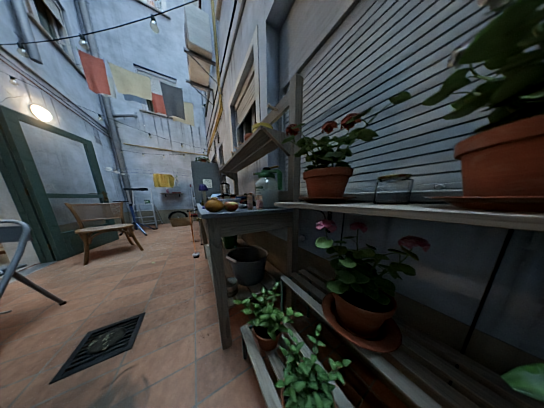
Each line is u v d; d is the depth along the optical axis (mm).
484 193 181
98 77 2076
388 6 442
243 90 1340
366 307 331
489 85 199
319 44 653
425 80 399
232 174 1488
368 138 349
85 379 508
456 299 322
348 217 526
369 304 341
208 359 567
